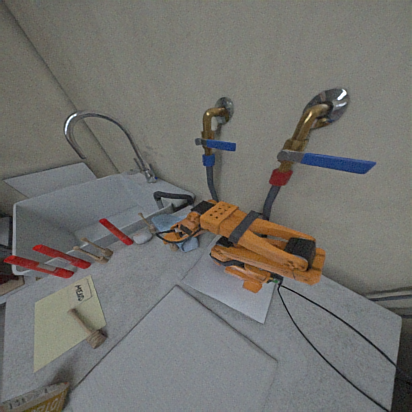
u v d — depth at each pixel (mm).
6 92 743
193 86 297
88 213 857
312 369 211
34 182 969
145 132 548
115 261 377
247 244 164
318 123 205
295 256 142
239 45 209
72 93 790
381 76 151
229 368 213
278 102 222
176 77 309
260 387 198
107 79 483
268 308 275
